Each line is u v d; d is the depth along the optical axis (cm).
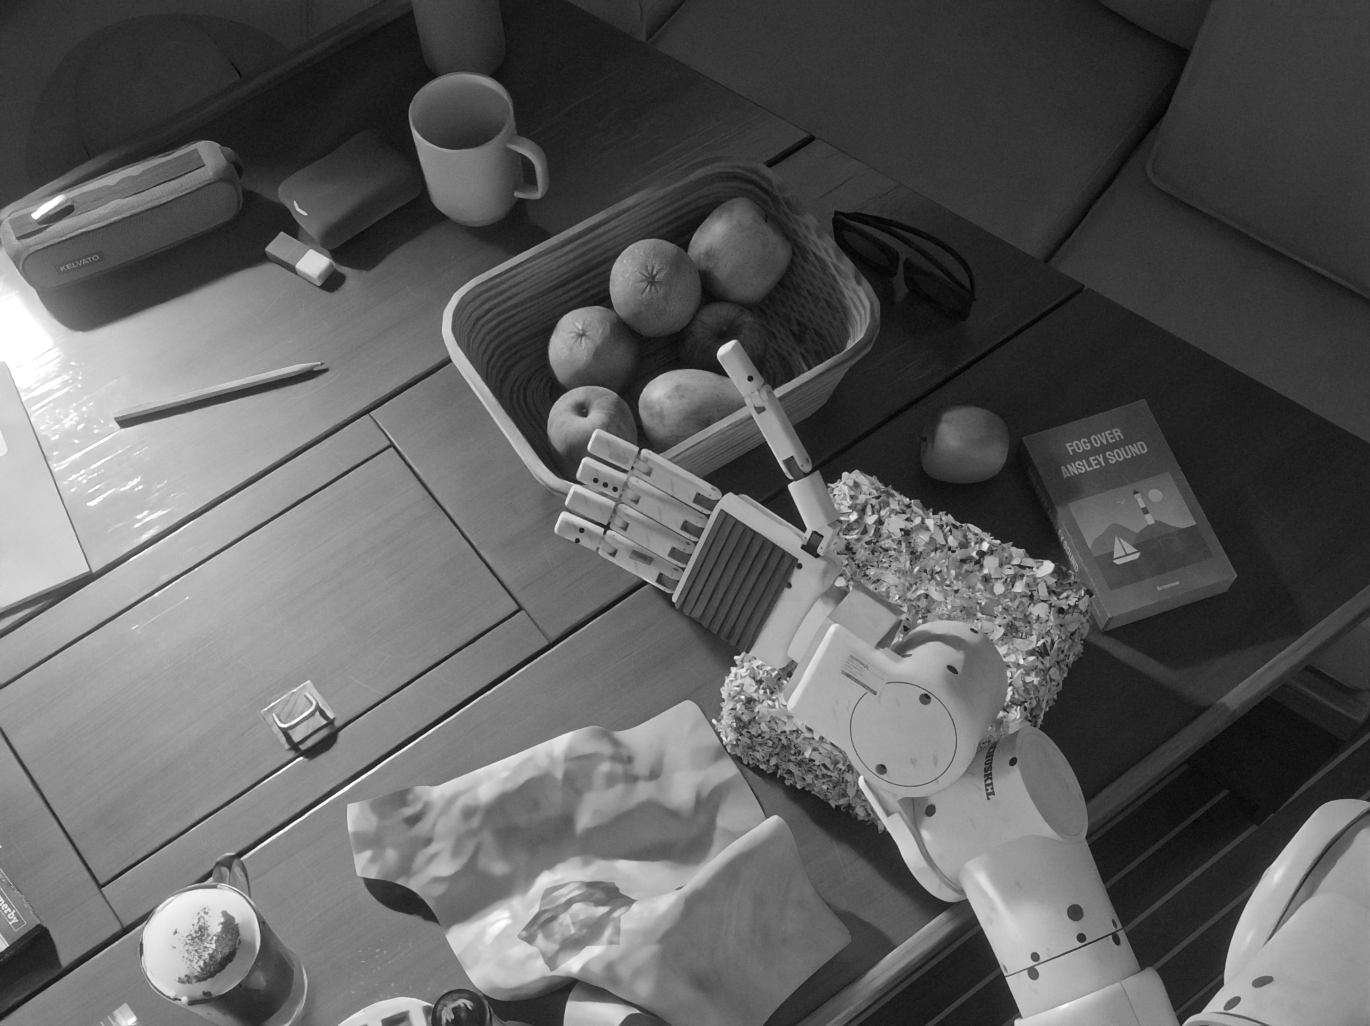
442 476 118.4
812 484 87.5
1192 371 121.4
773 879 103.1
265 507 117.6
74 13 172.8
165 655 113.1
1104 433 116.5
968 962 178.1
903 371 121.6
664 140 130.4
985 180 163.4
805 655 87.6
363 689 111.9
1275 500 117.1
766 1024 102.8
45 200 122.3
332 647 113.2
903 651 88.3
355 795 108.9
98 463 119.2
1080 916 87.0
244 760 110.0
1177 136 154.2
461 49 129.2
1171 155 156.1
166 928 91.9
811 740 101.3
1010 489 117.6
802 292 120.0
